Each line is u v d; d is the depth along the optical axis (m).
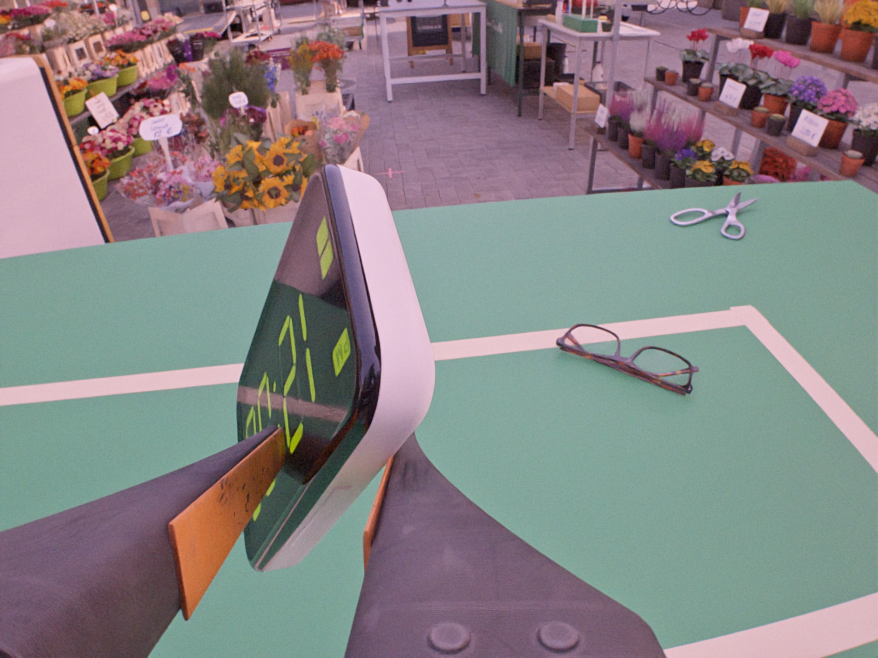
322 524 0.146
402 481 0.105
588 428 0.471
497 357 0.557
